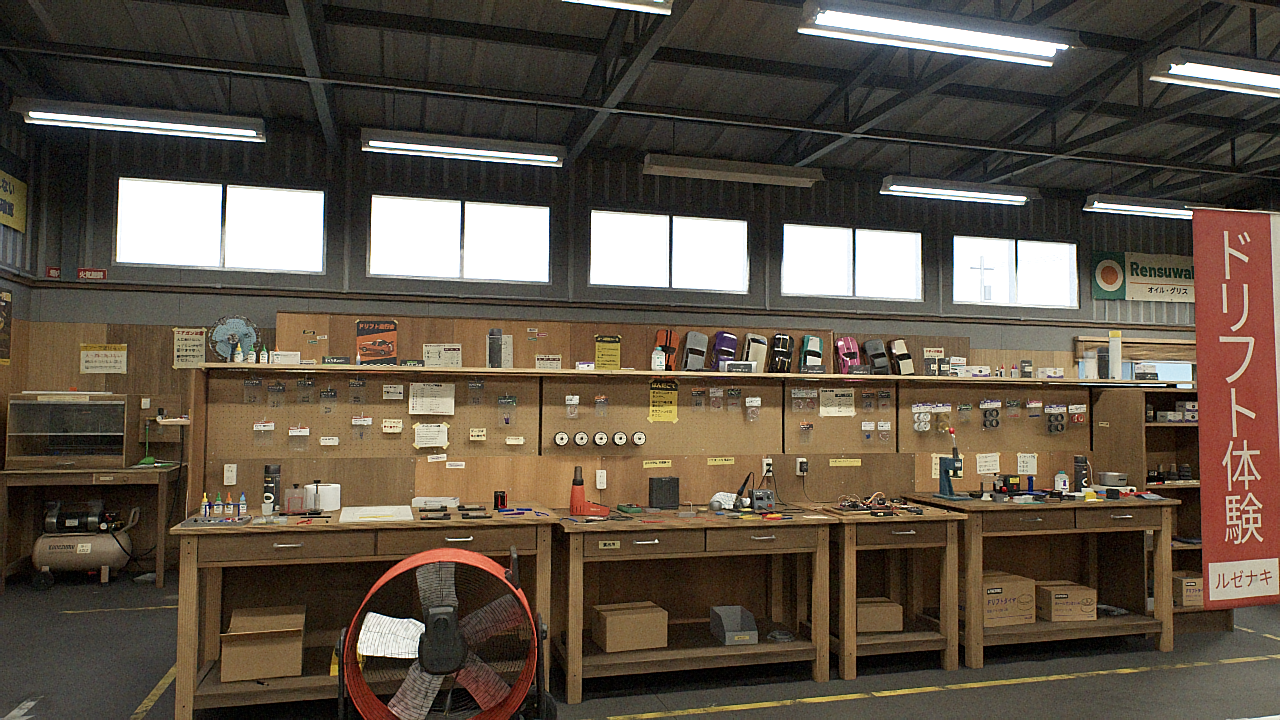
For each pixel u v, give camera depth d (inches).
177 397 243.18
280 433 154.62
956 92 252.64
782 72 237.61
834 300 310.53
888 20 135.63
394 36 220.77
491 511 150.24
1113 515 175.18
